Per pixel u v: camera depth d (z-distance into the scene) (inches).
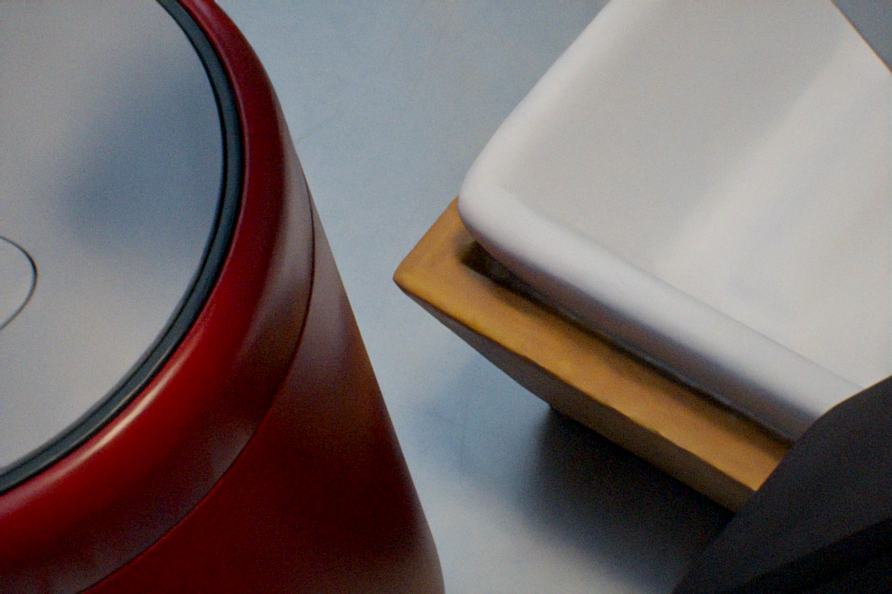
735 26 12.47
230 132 8.45
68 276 8.16
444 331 13.45
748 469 11.09
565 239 11.34
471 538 12.71
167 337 8.00
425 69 14.52
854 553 6.51
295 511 8.92
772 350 10.82
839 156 12.57
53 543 7.83
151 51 8.68
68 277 8.16
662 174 12.30
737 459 11.13
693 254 12.43
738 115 12.60
